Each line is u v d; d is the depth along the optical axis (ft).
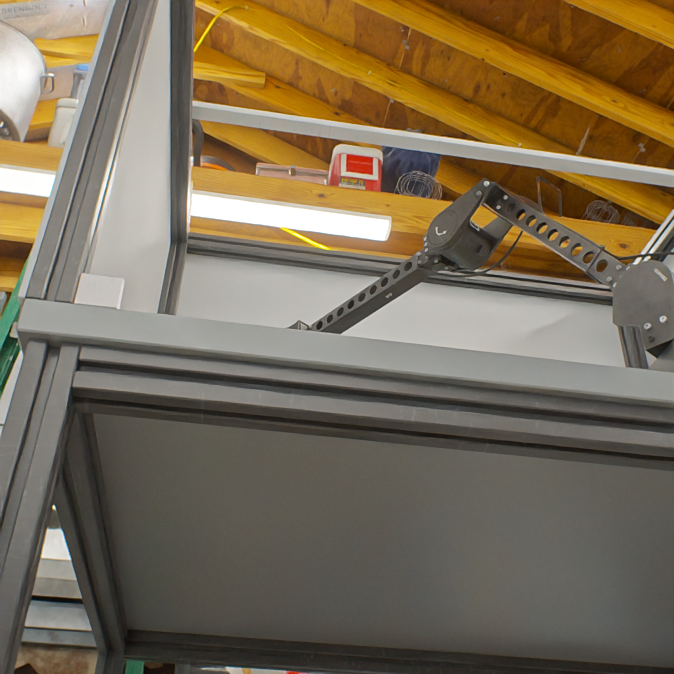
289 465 2.966
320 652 4.990
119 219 3.906
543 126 13.123
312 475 3.030
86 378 2.277
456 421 2.391
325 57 13.448
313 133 5.822
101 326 2.341
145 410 2.355
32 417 2.222
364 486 3.098
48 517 2.161
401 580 3.996
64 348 2.319
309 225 11.550
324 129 5.789
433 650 5.094
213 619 4.661
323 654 5.012
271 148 15.843
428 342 6.640
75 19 14.478
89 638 5.809
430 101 13.239
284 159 15.734
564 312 7.049
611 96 11.912
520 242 12.009
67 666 5.755
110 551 3.613
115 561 3.818
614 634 4.677
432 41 12.954
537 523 3.349
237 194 11.611
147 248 5.147
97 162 2.688
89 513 3.010
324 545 3.629
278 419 2.403
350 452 2.865
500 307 6.966
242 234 12.950
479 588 4.063
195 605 4.444
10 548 1.988
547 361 2.525
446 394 2.438
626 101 11.904
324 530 3.481
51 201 2.566
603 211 13.751
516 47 12.205
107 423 2.739
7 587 1.937
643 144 12.534
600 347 6.896
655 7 10.960
